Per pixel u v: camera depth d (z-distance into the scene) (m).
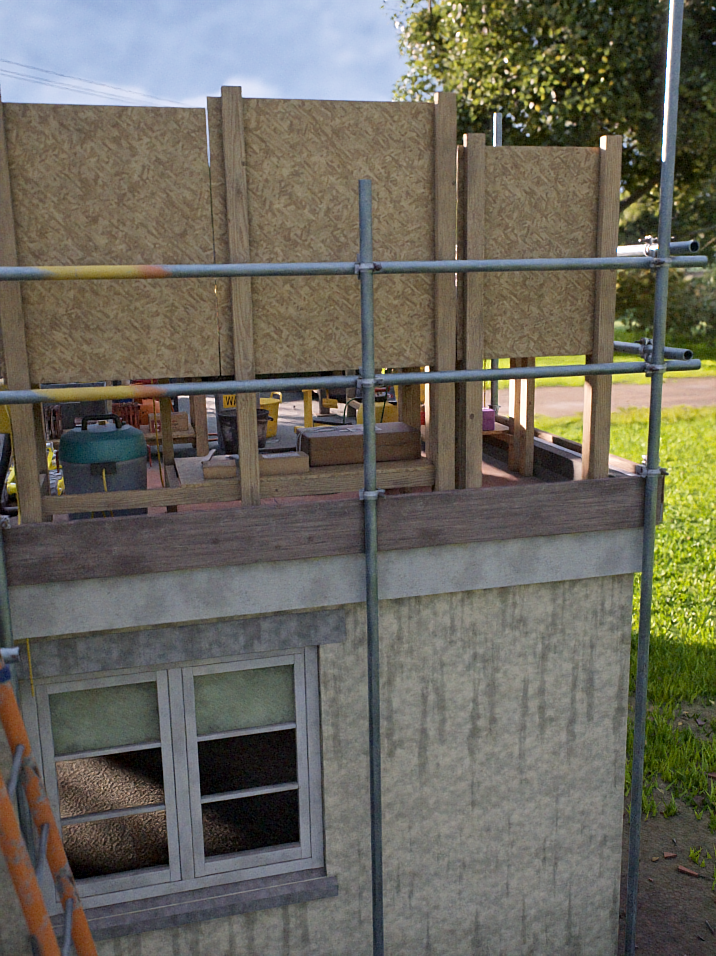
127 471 3.775
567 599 4.069
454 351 3.786
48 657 3.541
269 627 3.742
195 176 3.442
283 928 4.048
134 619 3.537
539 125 35.732
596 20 28.654
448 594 3.917
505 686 4.080
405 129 3.600
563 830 4.318
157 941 3.908
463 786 4.132
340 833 4.023
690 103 30.138
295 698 3.910
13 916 3.724
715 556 11.525
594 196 3.851
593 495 3.884
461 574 3.847
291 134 3.497
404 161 3.624
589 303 3.944
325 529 3.617
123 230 3.417
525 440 4.785
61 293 3.408
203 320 3.556
